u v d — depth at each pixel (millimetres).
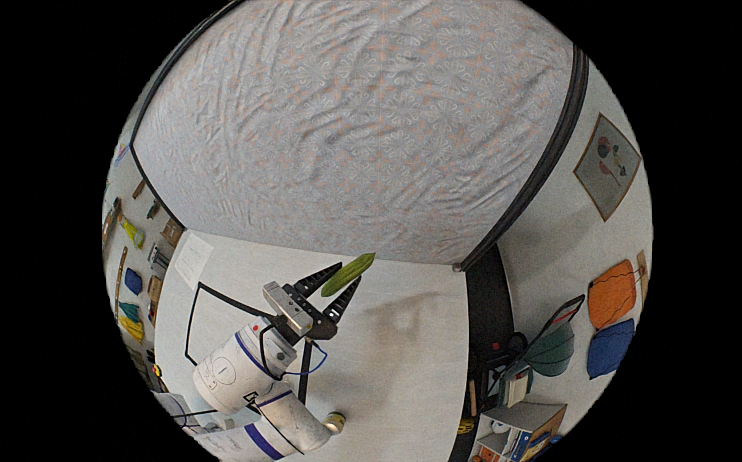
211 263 642
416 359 484
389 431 313
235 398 97
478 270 1606
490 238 463
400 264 692
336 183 394
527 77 117
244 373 130
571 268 659
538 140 208
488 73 146
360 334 536
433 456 206
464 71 158
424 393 406
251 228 618
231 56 103
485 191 354
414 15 89
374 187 394
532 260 1125
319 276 329
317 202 455
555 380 398
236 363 132
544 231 994
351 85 207
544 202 985
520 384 580
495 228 442
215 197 459
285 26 91
